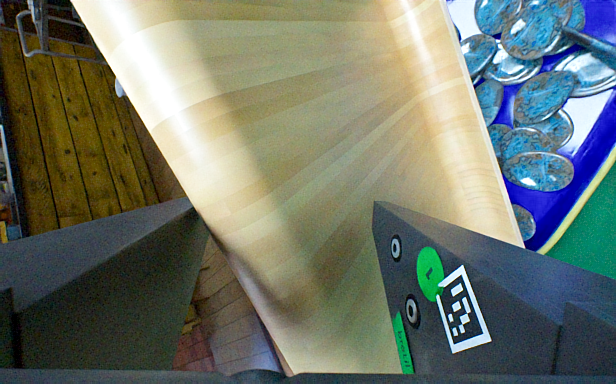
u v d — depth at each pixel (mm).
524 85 227
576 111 213
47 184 2497
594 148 206
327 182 96
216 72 70
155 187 3094
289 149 85
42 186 2467
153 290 60
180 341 3116
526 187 232
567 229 229
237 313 2164
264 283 77
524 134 221
